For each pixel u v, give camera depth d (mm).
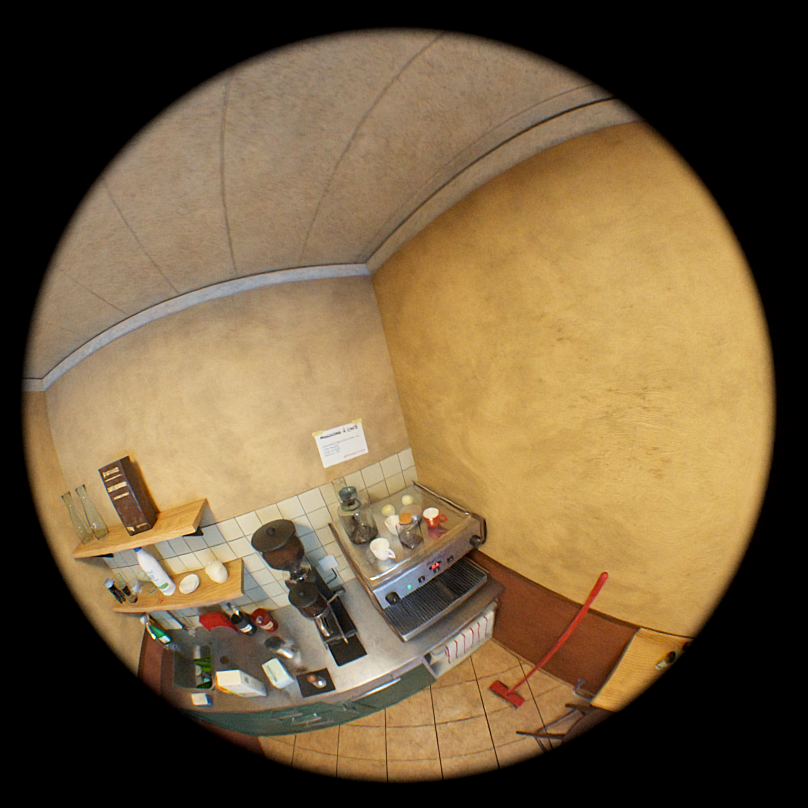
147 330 489
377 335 1007
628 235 187
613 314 284
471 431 736
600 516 382
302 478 869
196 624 494
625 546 308
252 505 758
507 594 746
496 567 780
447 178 403
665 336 201
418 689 613
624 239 199
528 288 426
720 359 98
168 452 572
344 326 926
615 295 266
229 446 713
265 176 261
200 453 649
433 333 752
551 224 310
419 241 648
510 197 348
